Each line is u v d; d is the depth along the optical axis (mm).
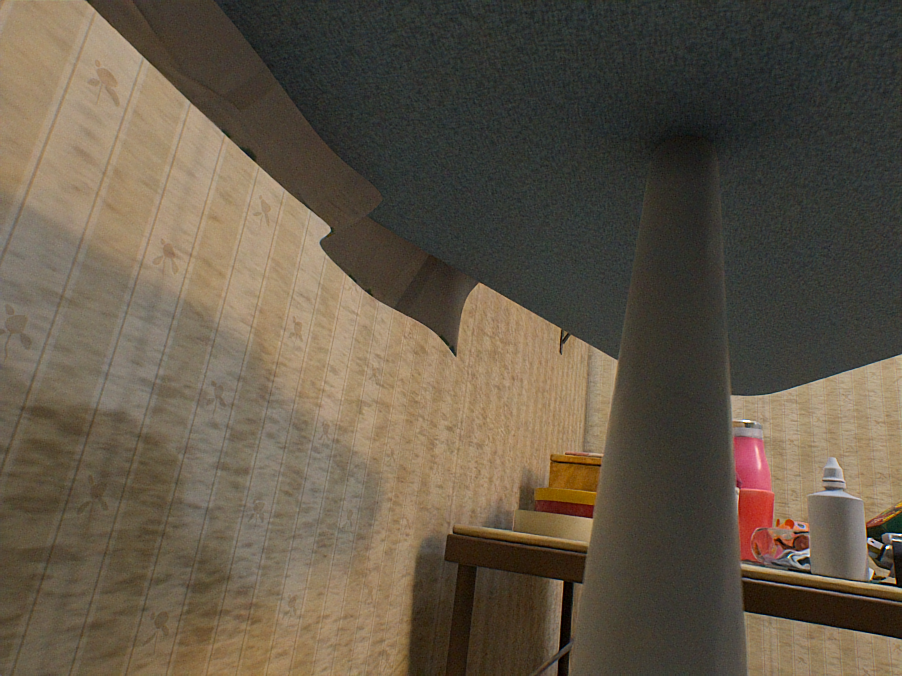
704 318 125
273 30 182
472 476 849
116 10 156
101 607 308
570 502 854
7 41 261
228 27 181
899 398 1587
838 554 565
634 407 108
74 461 292
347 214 259
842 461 1583
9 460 264
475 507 864
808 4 148
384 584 601
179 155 349
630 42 166
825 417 1627
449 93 197
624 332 134
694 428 101
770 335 363
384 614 602
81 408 295
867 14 148
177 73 176
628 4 155
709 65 170
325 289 493
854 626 530
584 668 77
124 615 320
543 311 380
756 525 856
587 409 1841
